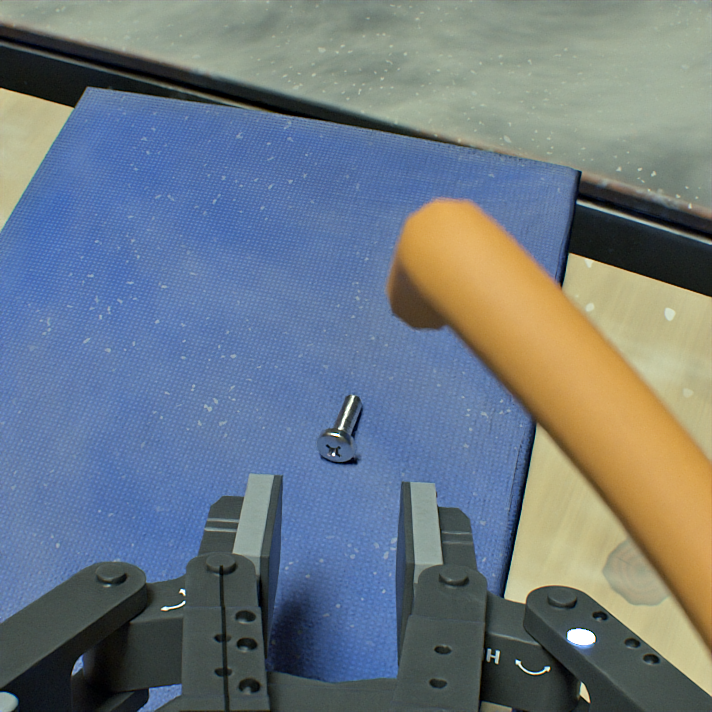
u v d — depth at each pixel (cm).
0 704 17.5
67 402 32.0
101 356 32.9
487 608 21.7
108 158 37.8
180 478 30.6
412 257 7.7
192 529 29.7
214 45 46.2
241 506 25.0
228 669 17.9
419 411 31.7
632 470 7.0
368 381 32.3
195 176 37.1
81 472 30.7
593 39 45.9
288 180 36.9
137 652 21.0
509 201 36.2
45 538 29.5
